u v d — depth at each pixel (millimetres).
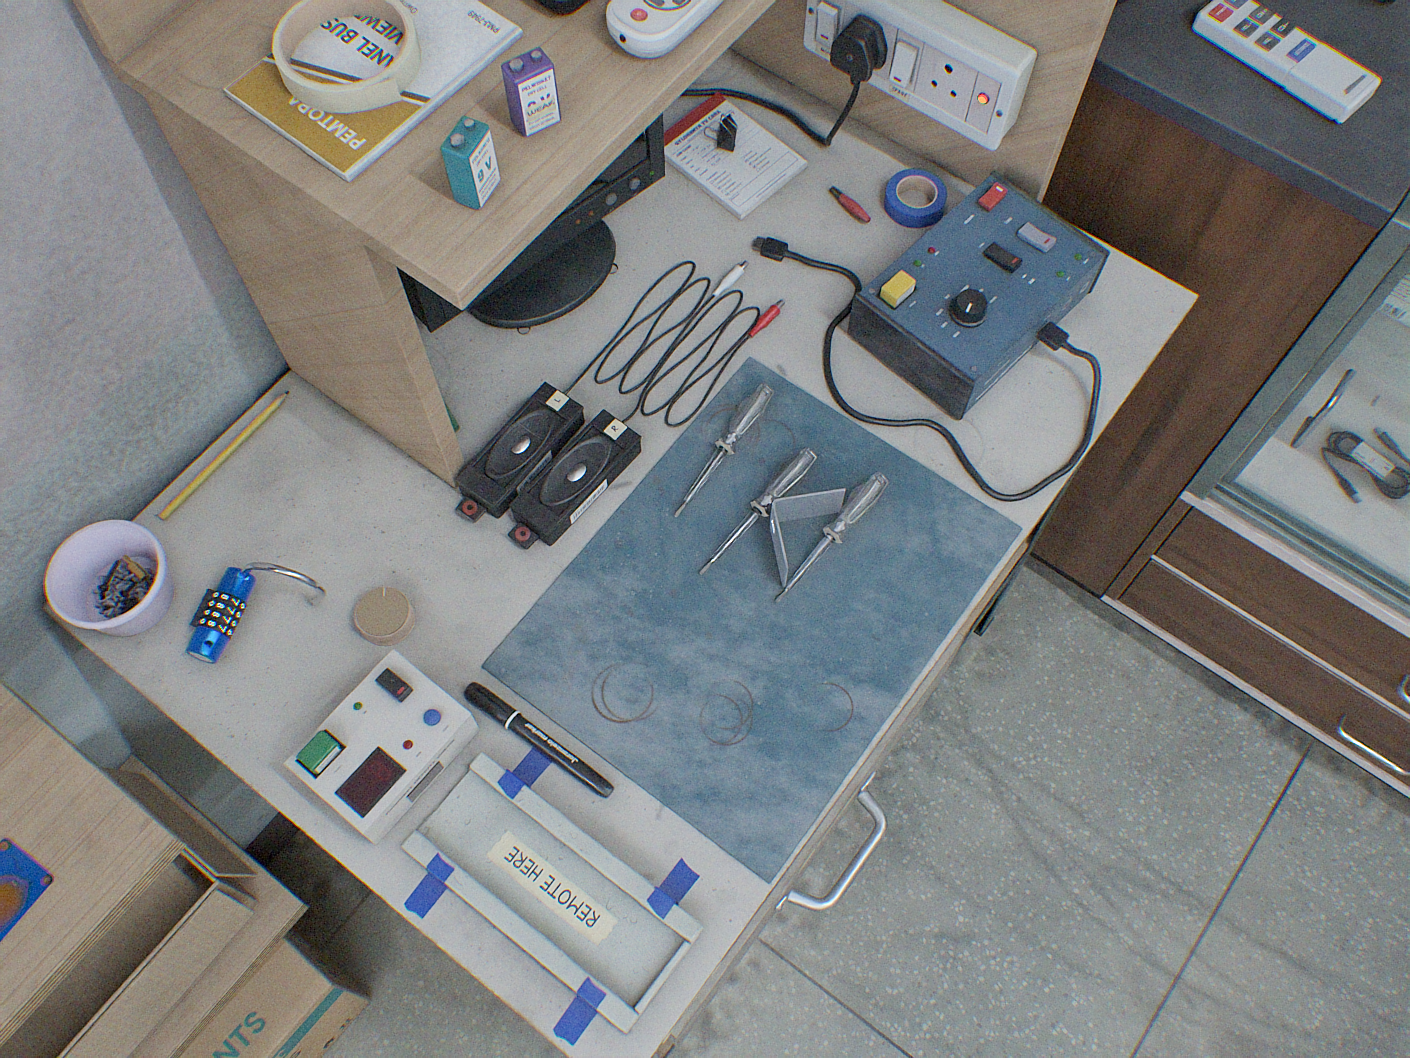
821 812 939
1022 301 1059
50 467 945
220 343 1024
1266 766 1767
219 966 1179
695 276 1143
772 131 1214
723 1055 1610
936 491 1049
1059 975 1651
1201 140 1099
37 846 869
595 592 1011
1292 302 1171
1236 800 1747
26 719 907
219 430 1088
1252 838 1725
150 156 856
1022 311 1055
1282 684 1660
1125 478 1541
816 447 1067
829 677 981
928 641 994
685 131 1203
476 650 993
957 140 1153
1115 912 1684
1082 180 1221
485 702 960
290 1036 1447
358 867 922
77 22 752
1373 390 1535
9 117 751
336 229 767
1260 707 1803
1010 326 1049
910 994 1641
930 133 1169
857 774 971
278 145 737
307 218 785
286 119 738
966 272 1071
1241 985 1646
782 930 1675
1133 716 1798
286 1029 1436
